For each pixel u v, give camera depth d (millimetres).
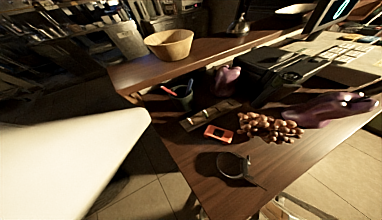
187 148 255
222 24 1851
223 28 1887
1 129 992
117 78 270
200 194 198
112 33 1824
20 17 2229
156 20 1559
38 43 1526
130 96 274
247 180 203
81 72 2078
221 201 189
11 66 2757
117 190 843
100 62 2238
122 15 1767
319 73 340
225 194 194
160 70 271
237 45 312
